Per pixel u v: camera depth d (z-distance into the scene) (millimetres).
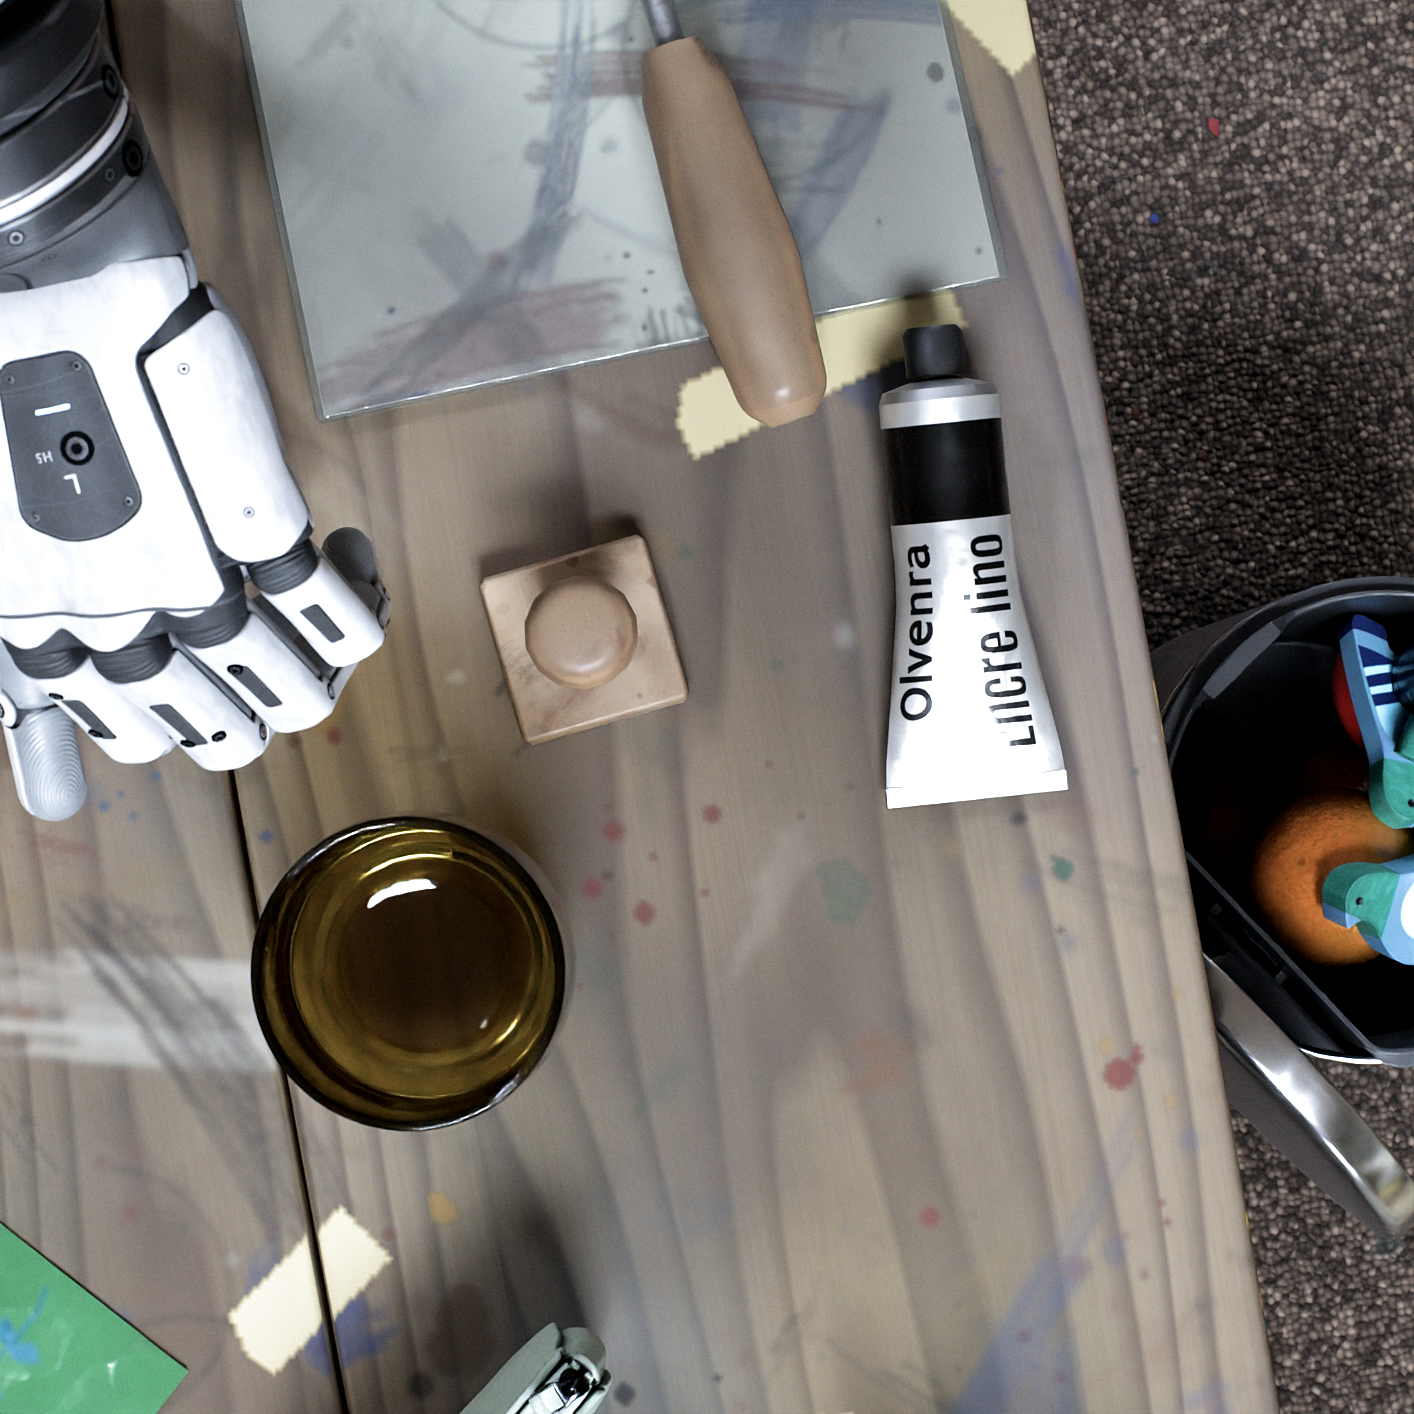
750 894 872
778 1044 871
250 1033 869
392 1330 867
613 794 873
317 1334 866
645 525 876
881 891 873
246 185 878
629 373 877
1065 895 873
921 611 853
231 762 746
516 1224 868
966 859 873
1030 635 863
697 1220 869
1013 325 879
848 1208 869
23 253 651
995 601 851
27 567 702
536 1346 824
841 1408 867
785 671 875
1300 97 1640
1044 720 864
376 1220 868
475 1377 866
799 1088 871
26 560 701
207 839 871
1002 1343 869
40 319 677
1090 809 874
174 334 678
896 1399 868
